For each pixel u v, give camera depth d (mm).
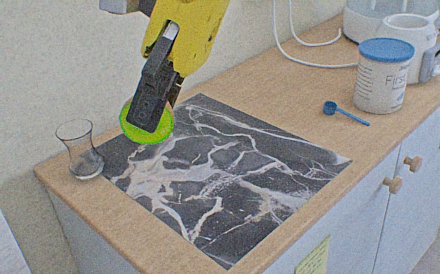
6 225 640
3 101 745
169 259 609
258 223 654
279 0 1178
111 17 833
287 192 706
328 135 833
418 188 1118
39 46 754
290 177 737
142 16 882
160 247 628
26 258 902
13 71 738
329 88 985
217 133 861
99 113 896
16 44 725
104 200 720
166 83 402
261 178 739
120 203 711
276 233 637
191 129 879
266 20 1171
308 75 1044
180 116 923
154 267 599
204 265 597
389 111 878
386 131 832
